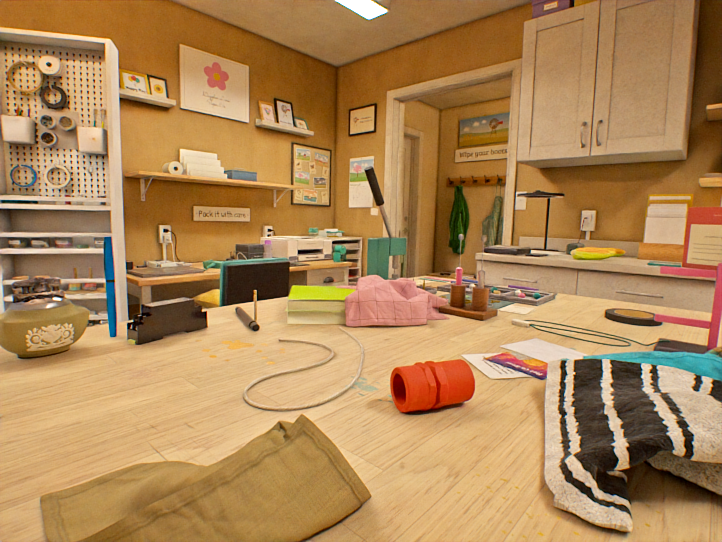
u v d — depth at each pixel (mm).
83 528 202
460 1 2429
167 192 2591
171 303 539
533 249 2394
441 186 4908
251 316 670
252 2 2495
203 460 268
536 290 975
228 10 2596
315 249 3141
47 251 1623
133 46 2350
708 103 1888
